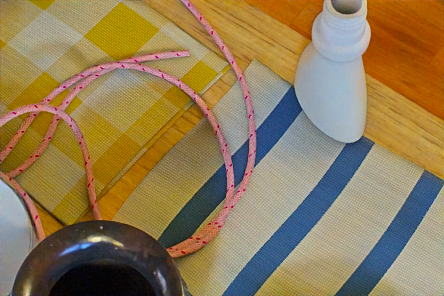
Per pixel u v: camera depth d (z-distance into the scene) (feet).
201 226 2.021
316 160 2.085
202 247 2.001
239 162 2.085
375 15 5.209
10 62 2.197
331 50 1.867
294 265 1.982
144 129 2.115
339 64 1.910
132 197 2.050
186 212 2.035
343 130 2.046
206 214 2.033
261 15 2.254
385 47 5.118
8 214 1.978
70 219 2.026
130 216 2.031
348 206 2.038
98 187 2.055
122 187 2.064
